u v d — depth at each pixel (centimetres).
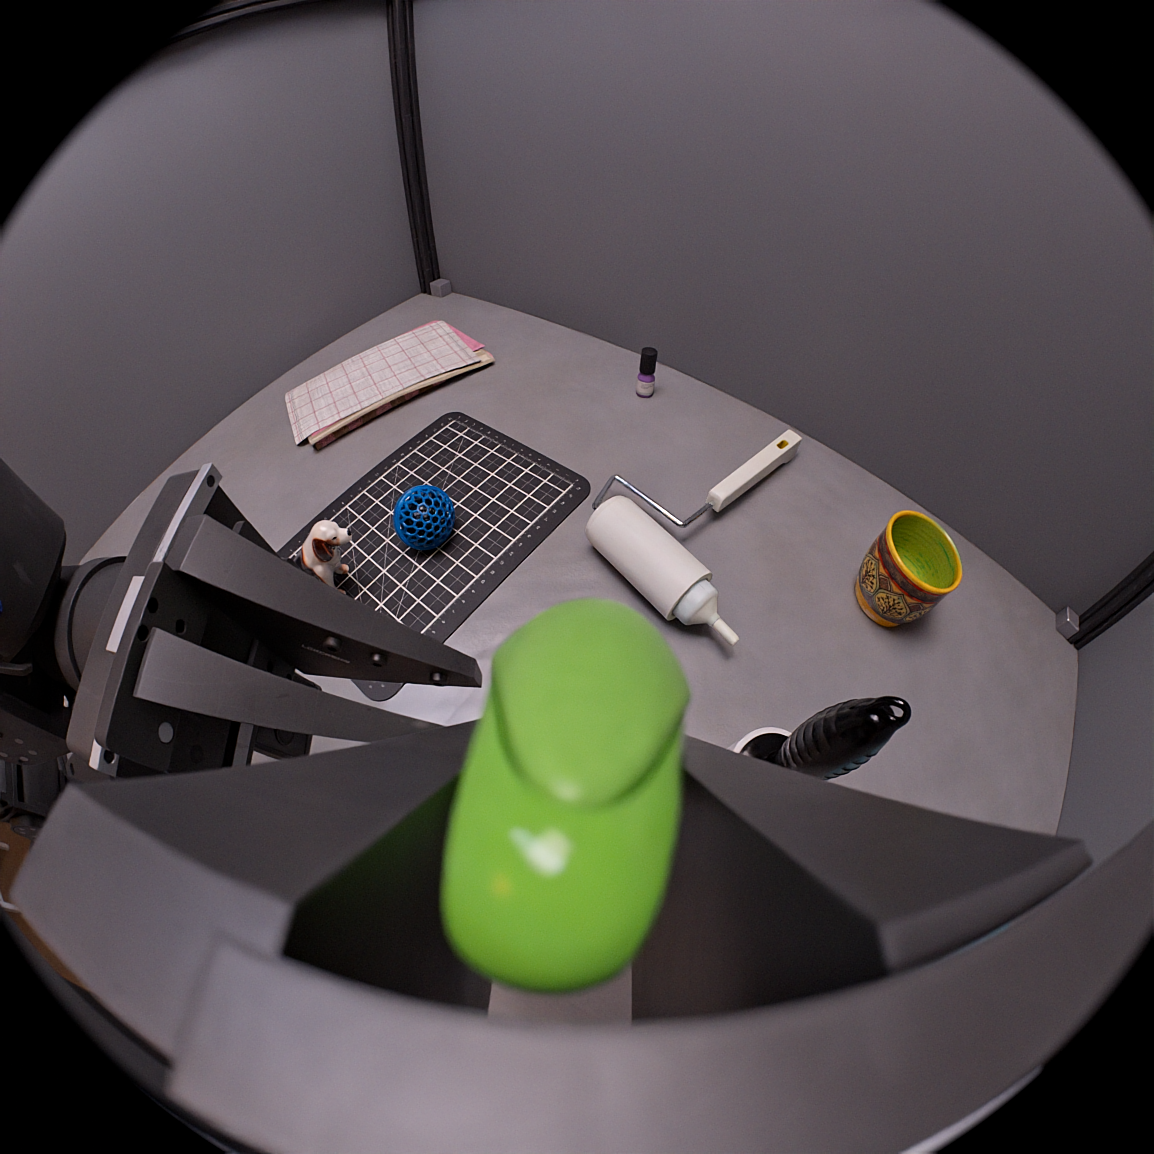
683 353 57.8
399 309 71.7
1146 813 14.3
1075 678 35.7
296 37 22.0
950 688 36.4
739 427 54.5
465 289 72.4
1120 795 19.2
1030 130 11.3
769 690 36.9
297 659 14.3
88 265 23.8
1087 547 32.7
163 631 8.6
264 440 53.2
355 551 43.3
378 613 13.2
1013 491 37.9
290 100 30.5
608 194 45.2
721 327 51.4
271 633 12.5
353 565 42.4
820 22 15.5
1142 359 16.5
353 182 49.1
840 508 48.1
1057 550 36.6
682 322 54.3
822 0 13.0
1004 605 41.5
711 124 31.6
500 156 47.3
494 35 30.2
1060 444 30.0
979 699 35.5
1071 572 36.2
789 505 47.9
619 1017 23.0
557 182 47.2
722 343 53.0
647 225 46.1
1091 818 21.9
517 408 55.1
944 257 27.9
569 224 51.8
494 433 52.3
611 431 53.1
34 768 14.9
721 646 39.1
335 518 45.5
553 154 43.8
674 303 52.8
